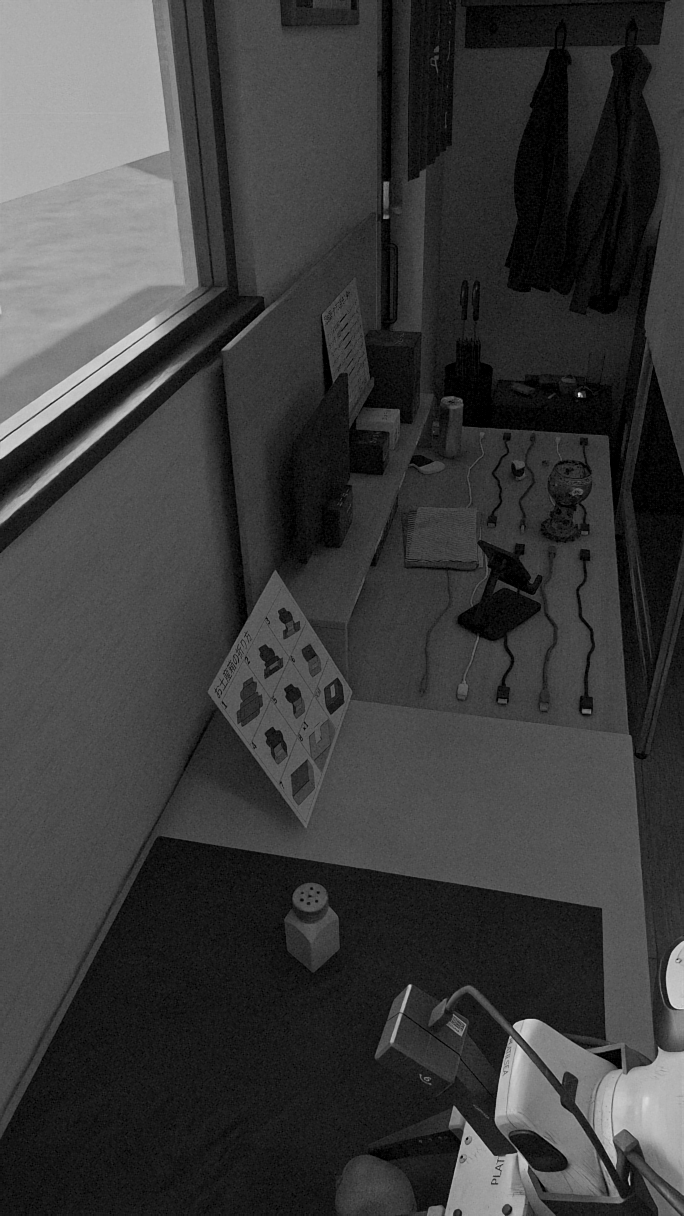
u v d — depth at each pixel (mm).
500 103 3224
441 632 1583
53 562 868
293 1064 908
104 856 1055
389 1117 862
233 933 1041
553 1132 467
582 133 3220
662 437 3351
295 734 1192
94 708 988
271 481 1416
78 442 904
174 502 1150
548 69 3077
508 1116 468
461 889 1087
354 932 1038
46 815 908
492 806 1202
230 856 1138
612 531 1883
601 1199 449
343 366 1755
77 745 958
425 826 1175
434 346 3691
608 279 3360
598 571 1748
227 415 1312
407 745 1307
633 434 3152
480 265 3549
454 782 1242
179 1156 836
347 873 1111
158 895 1089
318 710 1267
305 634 1302
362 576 1482
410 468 2172
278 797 1224
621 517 3346
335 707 1314
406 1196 603
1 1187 816
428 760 1280
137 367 1070
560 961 1001
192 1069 905
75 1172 826
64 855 955
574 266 3332
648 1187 451
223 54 1211
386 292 3177
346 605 1408
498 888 1088
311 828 1176
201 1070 904
